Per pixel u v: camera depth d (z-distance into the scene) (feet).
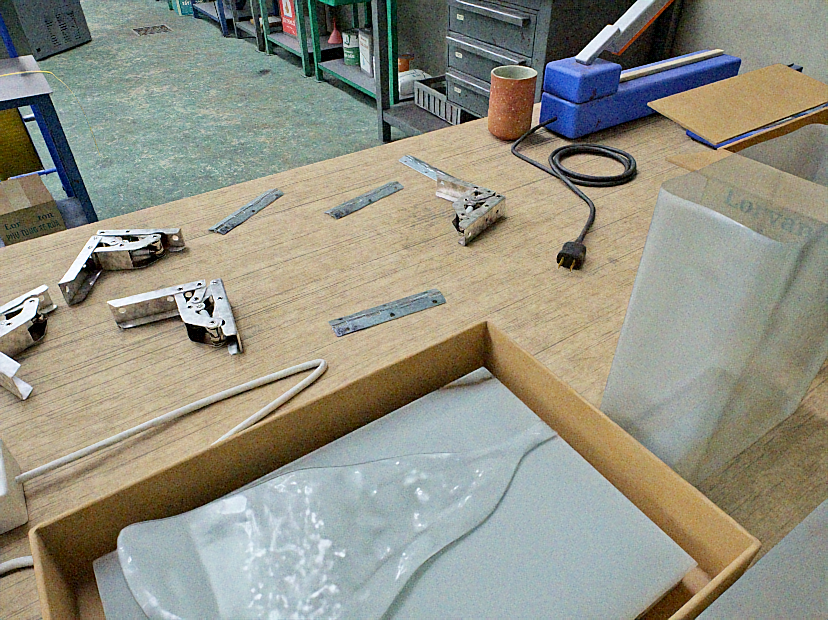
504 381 1.628
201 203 2.548
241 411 1.610
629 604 1.081
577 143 3.012
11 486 1.325
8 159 6.904
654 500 1.280
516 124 2.957
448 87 7.975
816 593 0.456
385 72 9.344
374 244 2.274
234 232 2.354
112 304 1.837
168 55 14.354
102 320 1.926
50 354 1.799
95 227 2.396
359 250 2.241
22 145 6.874
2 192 6.157
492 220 2.362
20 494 1.370
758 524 1.330
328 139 10.178
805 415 1.579
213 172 9.198
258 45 14.460
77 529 1.176
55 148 6.974
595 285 2.050
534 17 6.290
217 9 16.515
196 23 16.904
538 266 2.145
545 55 6.336
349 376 1.712
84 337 1.860
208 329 1.784
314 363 1.731
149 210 2.503
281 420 1.344
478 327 1.588
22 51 13.888
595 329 1.865
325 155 9.657
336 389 1.401
